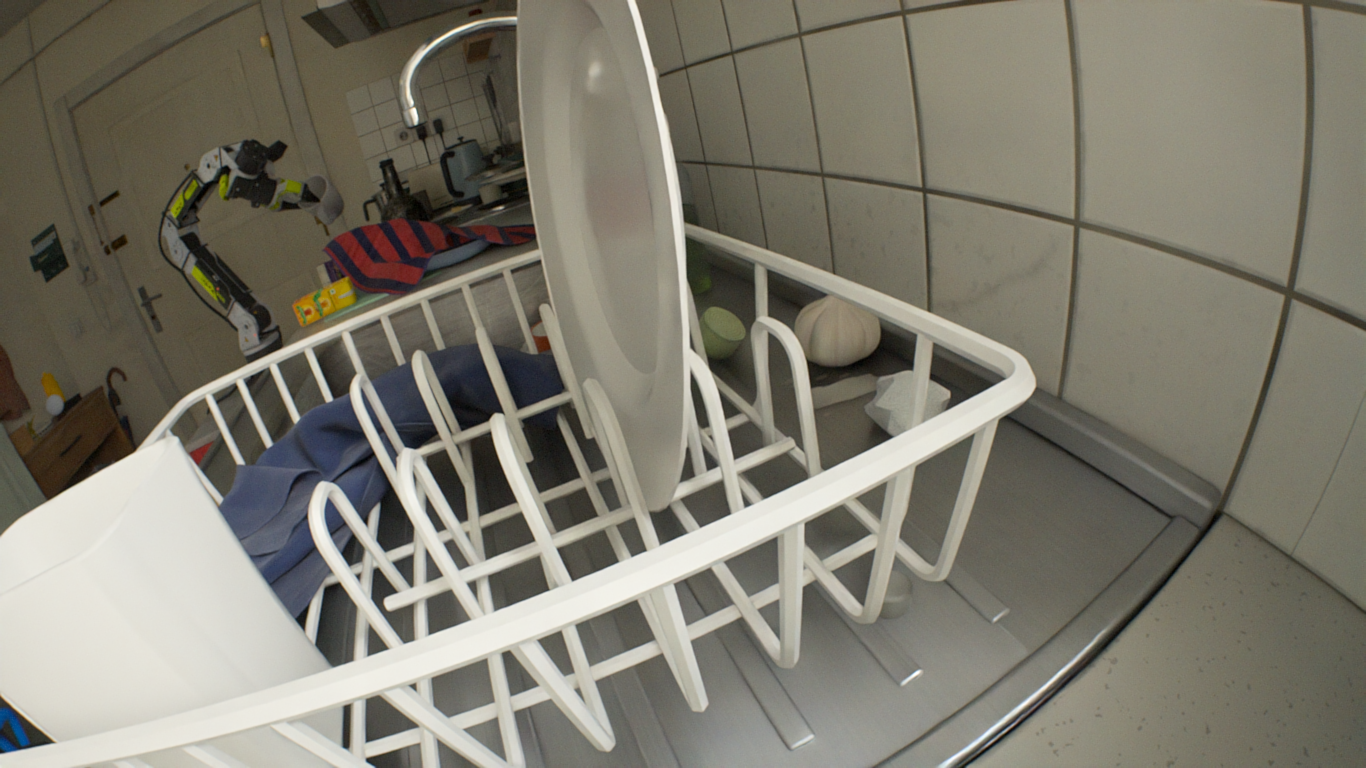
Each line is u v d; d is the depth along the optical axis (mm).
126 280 1627
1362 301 87
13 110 1027
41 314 1431
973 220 258
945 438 118
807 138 363
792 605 132
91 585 79
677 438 156
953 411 122
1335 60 66
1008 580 184
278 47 1548
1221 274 141
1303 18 70
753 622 179
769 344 394
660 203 127
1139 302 182
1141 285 178
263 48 1532
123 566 86
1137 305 184
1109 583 167
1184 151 137
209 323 1872
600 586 100
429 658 92
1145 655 133
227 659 112
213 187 875
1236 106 109
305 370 605
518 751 150
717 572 202
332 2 951
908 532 216
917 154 275
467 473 287
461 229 968
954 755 131
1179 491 172
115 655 88
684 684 136
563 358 283
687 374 129
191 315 1825
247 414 531
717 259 560
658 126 110
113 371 1656
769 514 108
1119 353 200
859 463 114
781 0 314
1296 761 76
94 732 91
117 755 70
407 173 1990
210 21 1366
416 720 101
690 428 237
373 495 272
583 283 297
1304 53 76
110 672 88
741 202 497
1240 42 96
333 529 260
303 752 129
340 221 1953
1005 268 250
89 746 68
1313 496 119
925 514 225
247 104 1601
